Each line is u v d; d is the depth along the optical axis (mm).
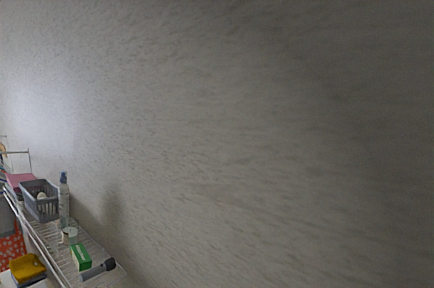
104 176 567
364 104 183
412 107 165
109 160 525
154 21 320
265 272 294
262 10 219
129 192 497
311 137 217
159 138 377
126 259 601
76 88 552
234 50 248
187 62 297
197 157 328
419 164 170
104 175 565
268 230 275
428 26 151
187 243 396
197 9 267
